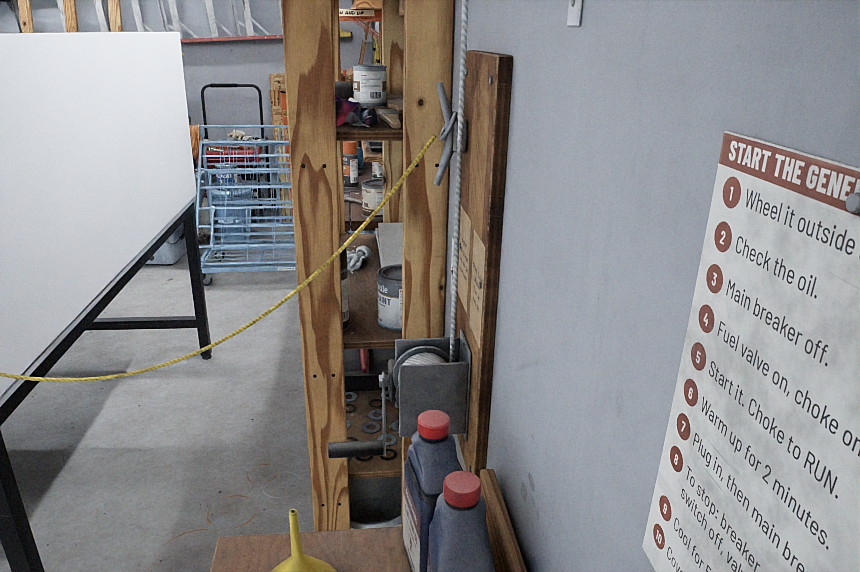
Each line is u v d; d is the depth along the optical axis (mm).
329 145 1186
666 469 386
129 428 2571
